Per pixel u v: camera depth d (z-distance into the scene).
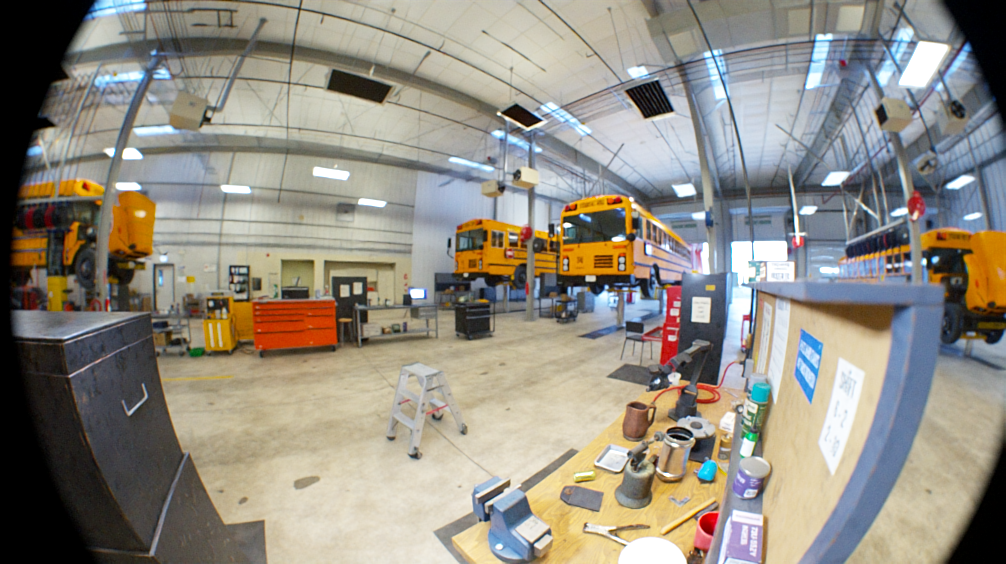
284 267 9.689
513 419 2.837
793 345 0.463
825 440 0.185
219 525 0.339
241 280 7.457
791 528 0.166
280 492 1.118
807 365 0.338
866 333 0.144
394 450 2.038
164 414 0.308
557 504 0.712
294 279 10.064
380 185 12.261
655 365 1.180
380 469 1.733
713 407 1.263
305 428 2.030
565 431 2.563
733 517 0.300
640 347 6.015
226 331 3.319
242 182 7.271
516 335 7.571
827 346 0.256
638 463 0.675
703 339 2.593
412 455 1.953
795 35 1.891
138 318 0.264
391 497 1.442
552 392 3.621
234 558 0.301
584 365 4.833
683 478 0.748
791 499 0.215
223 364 2.886
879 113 1.571
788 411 0.397
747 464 0.417
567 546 0.529
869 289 0.097
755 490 0.366
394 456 1.948
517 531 0.503
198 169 5.557
